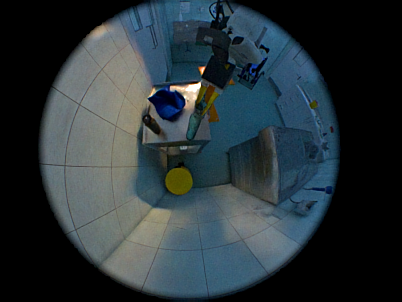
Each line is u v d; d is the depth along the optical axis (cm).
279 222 19.6
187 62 179.8
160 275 7.9
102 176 21.5
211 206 60.1
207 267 11.6
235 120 140.1
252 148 66.9
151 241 23.7
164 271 9.7
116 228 19.2
